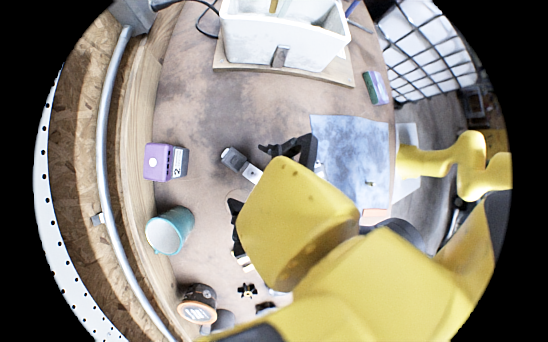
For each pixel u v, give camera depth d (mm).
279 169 131
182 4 197
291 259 67
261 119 309
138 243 205
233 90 288
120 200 185
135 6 69
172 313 237
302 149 142
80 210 95
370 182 356
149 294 203
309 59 245
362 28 310
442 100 1762
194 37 243
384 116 371
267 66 276
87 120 100
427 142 1682
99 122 117
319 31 161
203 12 224
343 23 165
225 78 280
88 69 72
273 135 318
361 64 335
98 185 128
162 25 174
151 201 267
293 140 155
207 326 358
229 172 311
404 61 643
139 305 159
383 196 404
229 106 292
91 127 110
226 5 128
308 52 222
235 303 361
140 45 151
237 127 302
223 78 279
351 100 342
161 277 248
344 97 337
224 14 132
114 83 133
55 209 54
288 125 321
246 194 324
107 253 131
